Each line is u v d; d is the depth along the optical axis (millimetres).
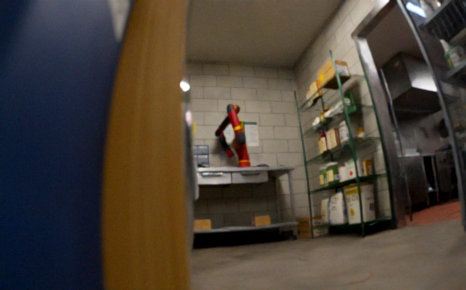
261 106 4098
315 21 3360
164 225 315
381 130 2403
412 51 3928
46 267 106
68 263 139
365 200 2205
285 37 3708
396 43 3746
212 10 3106
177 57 395
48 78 122
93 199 217
